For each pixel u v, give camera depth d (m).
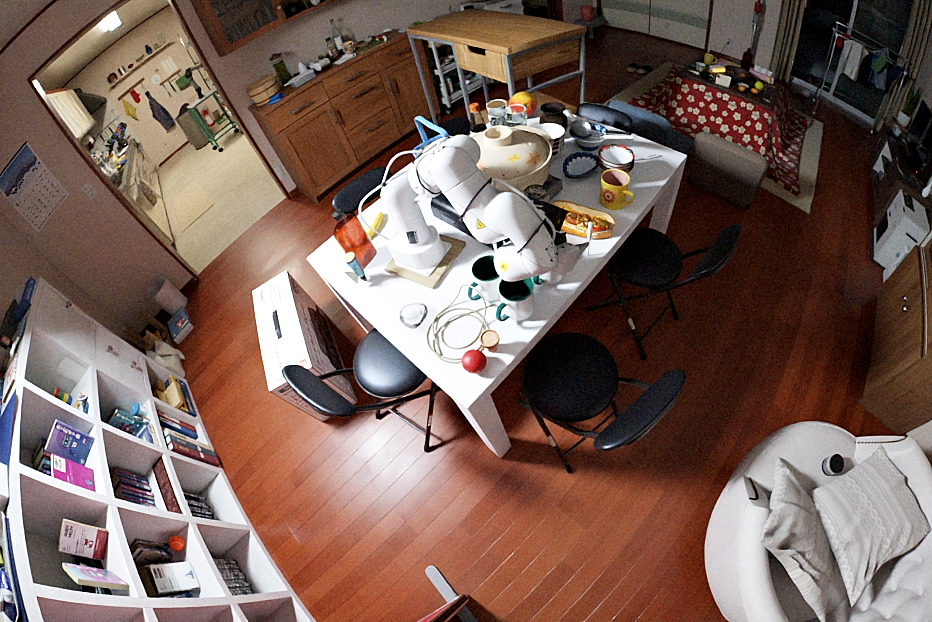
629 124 1.389
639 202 1.058
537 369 1.093
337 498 1.388
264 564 1.212
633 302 1.654
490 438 1.093
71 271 1.545
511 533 1.215
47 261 1.344
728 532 0.694
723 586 0.638
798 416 1.176
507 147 0.951
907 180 1.197
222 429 1.661
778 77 2.787
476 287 0.935
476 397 0.816
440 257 1.036
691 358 1.446
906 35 1.096
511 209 0.600
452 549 1.214
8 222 0.994
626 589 1.011
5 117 0.704
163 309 2.161
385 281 1.058
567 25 1.425
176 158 4.514
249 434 1.622
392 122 2.615
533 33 1.391
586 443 1.353
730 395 1.315
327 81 2.044
